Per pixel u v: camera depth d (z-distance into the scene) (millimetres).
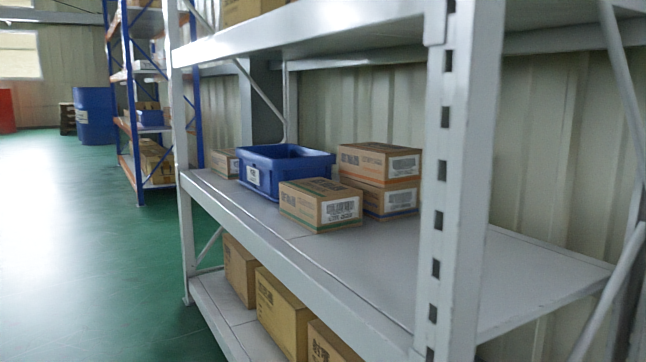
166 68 3157
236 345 1214
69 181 3899
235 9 1209
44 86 9030
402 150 973
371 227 928
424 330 442
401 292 631
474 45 352
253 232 901
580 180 956
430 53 391
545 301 602
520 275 687
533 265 726
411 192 999
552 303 603
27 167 4594
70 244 2316
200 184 1342
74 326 1512
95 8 9237
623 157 870
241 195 1201
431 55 390
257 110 2033
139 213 2905
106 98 6339
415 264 732
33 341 1415
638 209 658
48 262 2071
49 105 9143
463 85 362
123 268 2013
